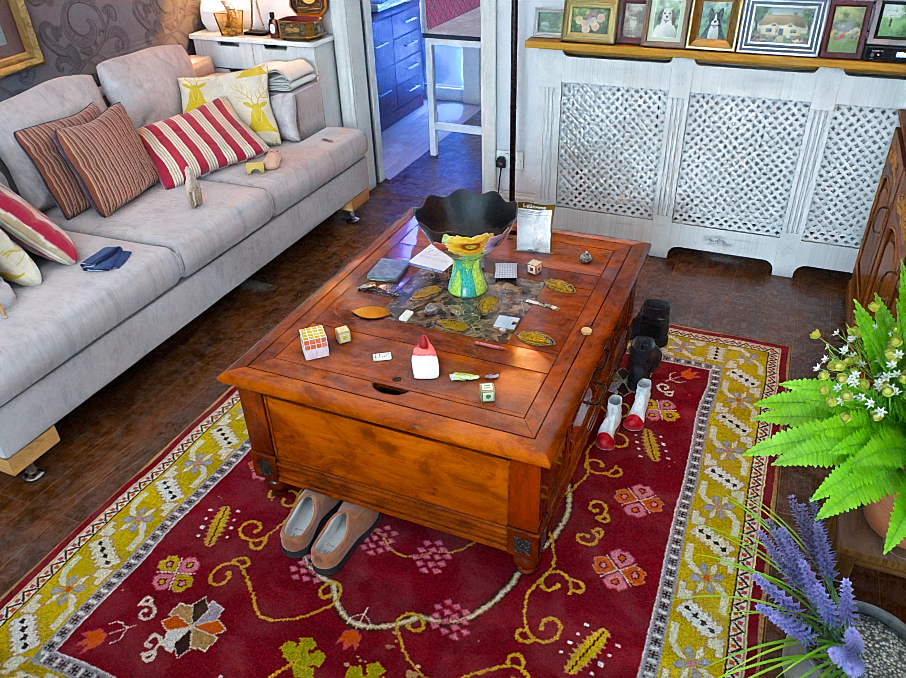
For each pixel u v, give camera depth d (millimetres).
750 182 3093
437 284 2302
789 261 3189
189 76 3438
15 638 1831
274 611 1876
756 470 2243
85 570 1999
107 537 2094
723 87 2936
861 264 2819
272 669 1743
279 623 1846
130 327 2477
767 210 3208
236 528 2108
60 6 3116
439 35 4131
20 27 2948
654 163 3209
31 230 2369
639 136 3174
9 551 2072
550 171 3408
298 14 3655
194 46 3854
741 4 2785
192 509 2174
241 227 2877
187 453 2377
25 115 2748
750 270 3287
